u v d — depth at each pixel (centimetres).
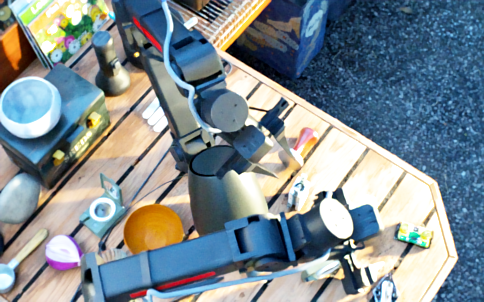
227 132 113.6
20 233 153.4
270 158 161.3
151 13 126.1
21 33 163.1
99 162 161.0
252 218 103.8
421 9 280.9
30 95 150.4
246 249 101.9
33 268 149.9
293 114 166.3
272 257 101.9
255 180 144.4
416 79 266.3
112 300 102.8
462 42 274.2
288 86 265.3
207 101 113.6
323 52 271.5
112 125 165.2
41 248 151.9
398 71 268.4
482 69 268.7
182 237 147.5
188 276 101.7
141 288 101.5
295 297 147.1
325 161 161.0
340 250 109.2
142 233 152.3
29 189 148.7
